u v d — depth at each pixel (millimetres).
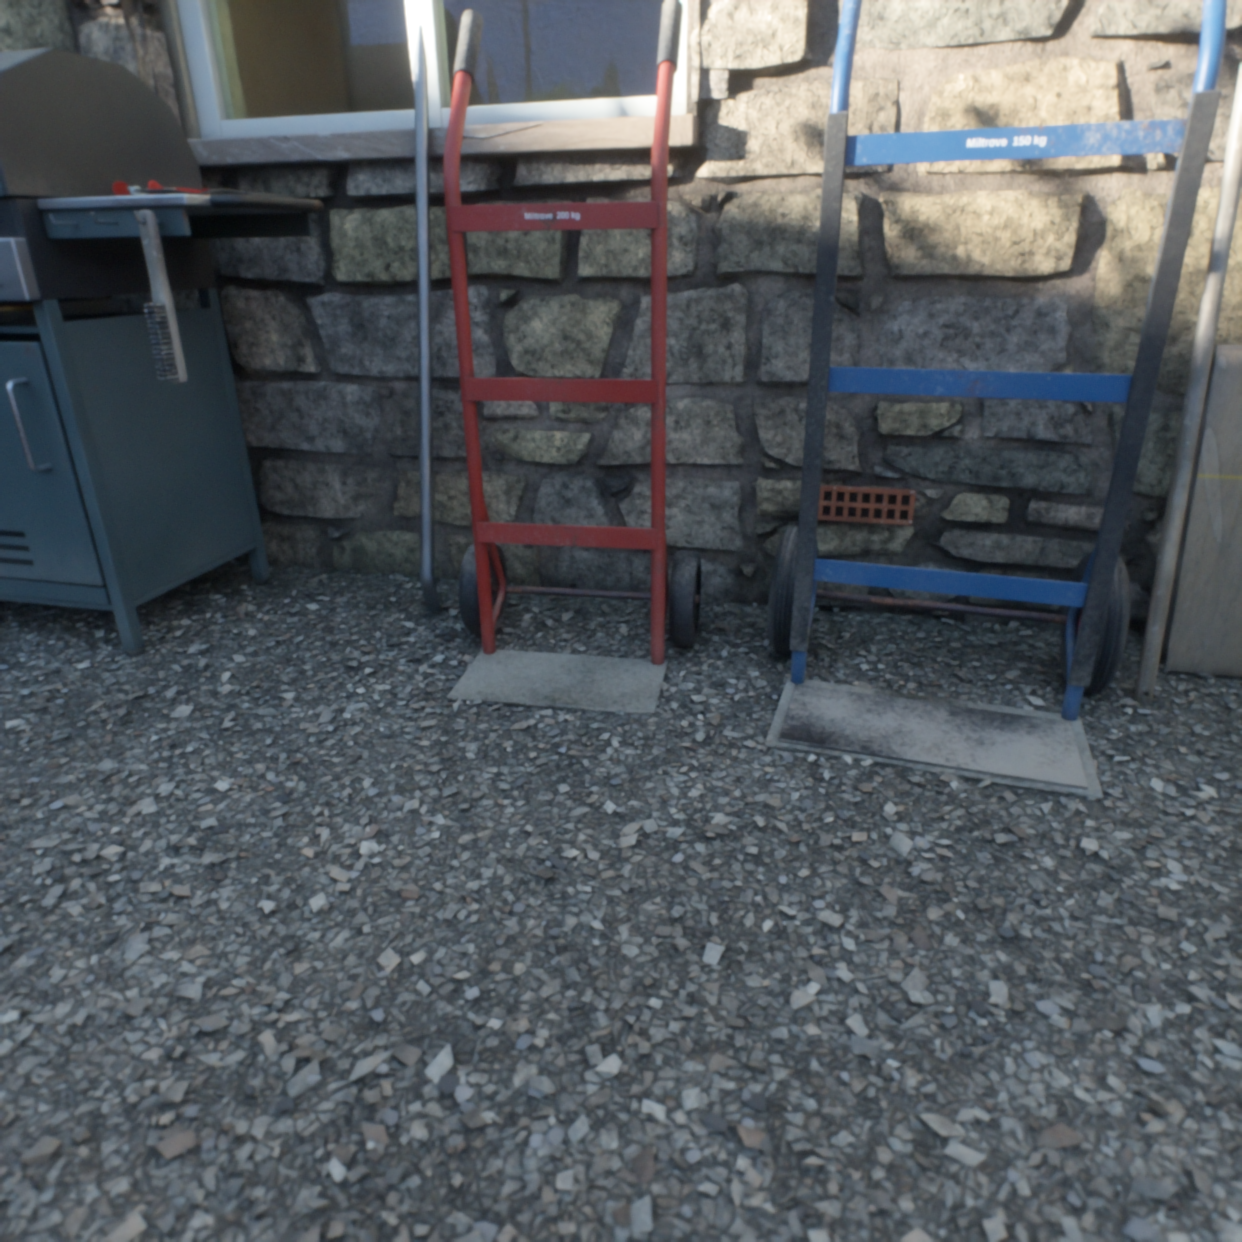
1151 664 1561
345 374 2096
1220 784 1341
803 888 1133
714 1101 854
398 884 1148
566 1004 966
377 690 1652
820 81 1620
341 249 1970
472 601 1777
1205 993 963
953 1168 788
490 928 1074
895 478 1861
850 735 1458
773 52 1603
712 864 1179
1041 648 1790
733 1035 927
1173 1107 841
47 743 1492
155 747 1479
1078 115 1530
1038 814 1277
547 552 2143
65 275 1573
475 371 1996
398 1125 835
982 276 1666
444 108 1915
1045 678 1662
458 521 2150
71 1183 787
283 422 2176
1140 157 1542
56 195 1540
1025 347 1690
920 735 1455
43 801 1332
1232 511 1607
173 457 1865
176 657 1809
